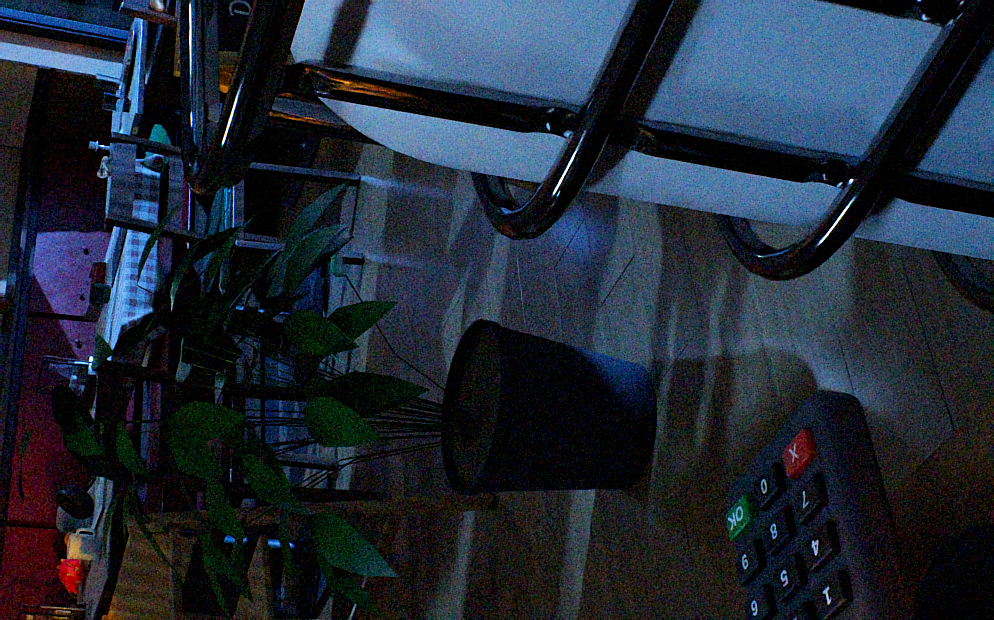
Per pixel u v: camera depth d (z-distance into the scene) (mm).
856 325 2521
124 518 3081
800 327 2682
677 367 3096
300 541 5710
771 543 661
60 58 7016
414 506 3850
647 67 1074
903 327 2399
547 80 1070
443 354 4499
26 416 6377
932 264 2352
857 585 606
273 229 6986
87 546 5022
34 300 6717
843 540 619
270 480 2786
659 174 1154
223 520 2824
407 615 4469
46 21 7043
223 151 1032
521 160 1133
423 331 4712
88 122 7257
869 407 2454
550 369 3076
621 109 1055
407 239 5014
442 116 1050
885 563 611
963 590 670
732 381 2879
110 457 4673
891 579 607
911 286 2394
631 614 3132
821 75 1099
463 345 3272
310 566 5452
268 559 3677
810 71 1095
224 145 1027
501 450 3009
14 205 7149
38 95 7072
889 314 2439
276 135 6597
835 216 1155
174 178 5421
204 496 5064
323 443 2800
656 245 3266
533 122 1067
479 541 4005
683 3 1041
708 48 1070
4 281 6889
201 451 2748
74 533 5042
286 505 2785
